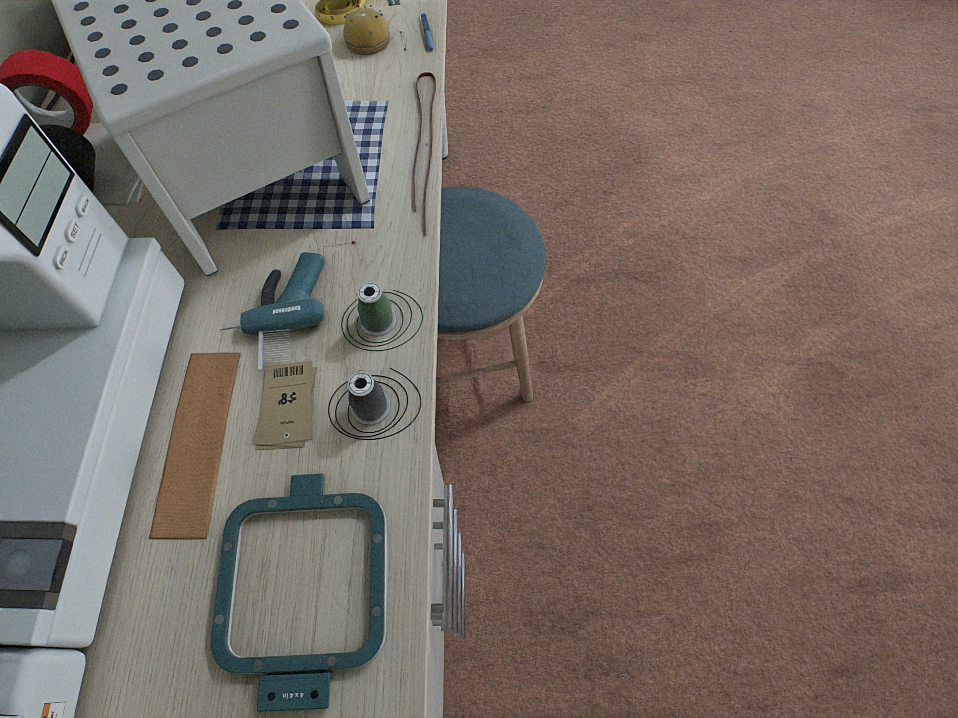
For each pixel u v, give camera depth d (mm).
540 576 1226
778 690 1118
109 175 753
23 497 464
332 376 614
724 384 1435
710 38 2097
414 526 541
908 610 1184
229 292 665
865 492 1304
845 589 1206
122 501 532
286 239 701
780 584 1213
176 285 638
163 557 527
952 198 1731
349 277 674
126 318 546
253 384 610
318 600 510
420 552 530
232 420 591
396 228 708
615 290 1567
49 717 423
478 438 1371
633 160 1797
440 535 1048
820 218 1688
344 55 869
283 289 667
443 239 1055
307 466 568
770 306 1543
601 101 1927
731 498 1301
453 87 1962
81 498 474
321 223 712
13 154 427
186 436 581
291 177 749
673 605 1196
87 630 475
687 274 1592
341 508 545
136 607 506
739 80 1984
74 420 497
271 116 577
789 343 1489
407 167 756
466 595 1208
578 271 1597
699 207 1707
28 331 540
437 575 961
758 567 1230
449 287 1006
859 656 1144
